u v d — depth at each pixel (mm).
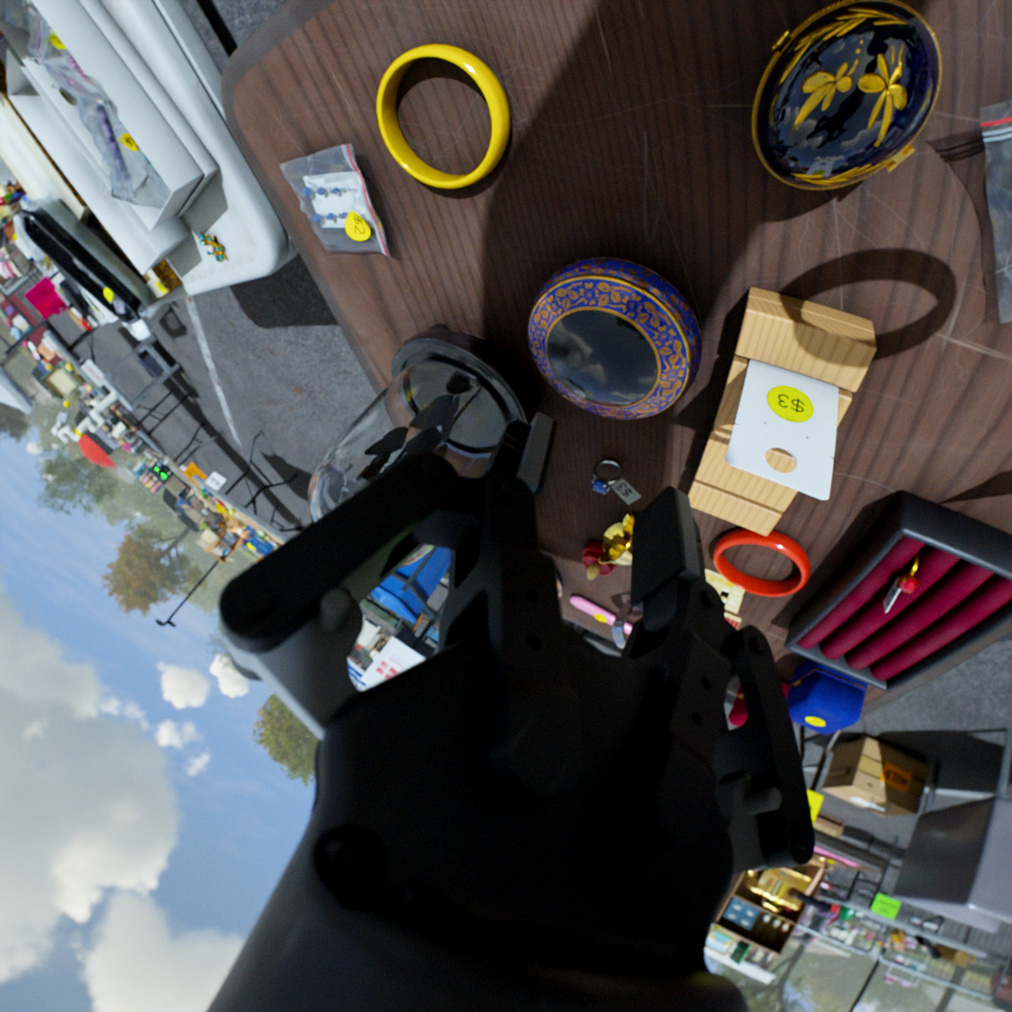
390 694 61
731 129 106
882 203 84
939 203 66
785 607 283
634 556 125
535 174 176
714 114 106
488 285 254
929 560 140
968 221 60
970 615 128
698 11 77
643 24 93
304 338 1976
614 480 294
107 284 488
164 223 381
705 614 87
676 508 113
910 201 74
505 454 112
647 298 164
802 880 946
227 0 675
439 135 186
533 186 182
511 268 233
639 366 186
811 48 51
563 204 181
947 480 125
